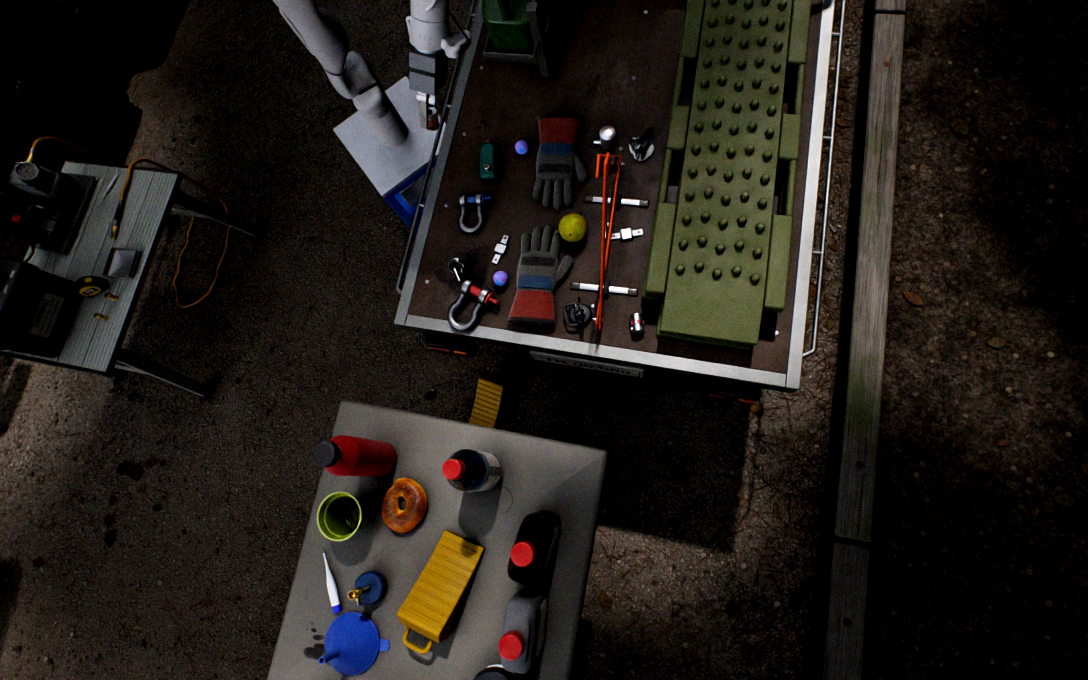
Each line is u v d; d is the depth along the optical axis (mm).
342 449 1054
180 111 2573
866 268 1833
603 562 1841
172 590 2030
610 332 1390
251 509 2061
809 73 1481
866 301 1807
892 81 1977
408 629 1118
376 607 1187
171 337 2288
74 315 1809
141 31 2733
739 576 1772
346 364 2145
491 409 1976
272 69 2552
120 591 2058
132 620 2025
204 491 2105
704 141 1386
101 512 2146
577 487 1187
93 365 1752
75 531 2143
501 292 1458
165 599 2026
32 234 1790
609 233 1394
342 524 1221
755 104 1375
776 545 1778
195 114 2555
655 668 1744
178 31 2697
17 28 2111
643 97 1536
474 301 1463
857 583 1621
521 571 993
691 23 1474
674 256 1326
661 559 1813
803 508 1792
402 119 1835
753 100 1377
